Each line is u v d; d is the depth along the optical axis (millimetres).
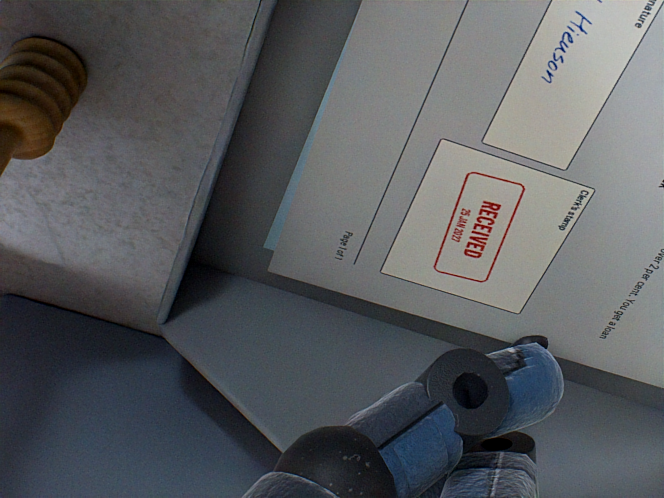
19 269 342
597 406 352
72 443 324
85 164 310
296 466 191
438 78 273
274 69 276
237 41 279
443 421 205
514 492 208
